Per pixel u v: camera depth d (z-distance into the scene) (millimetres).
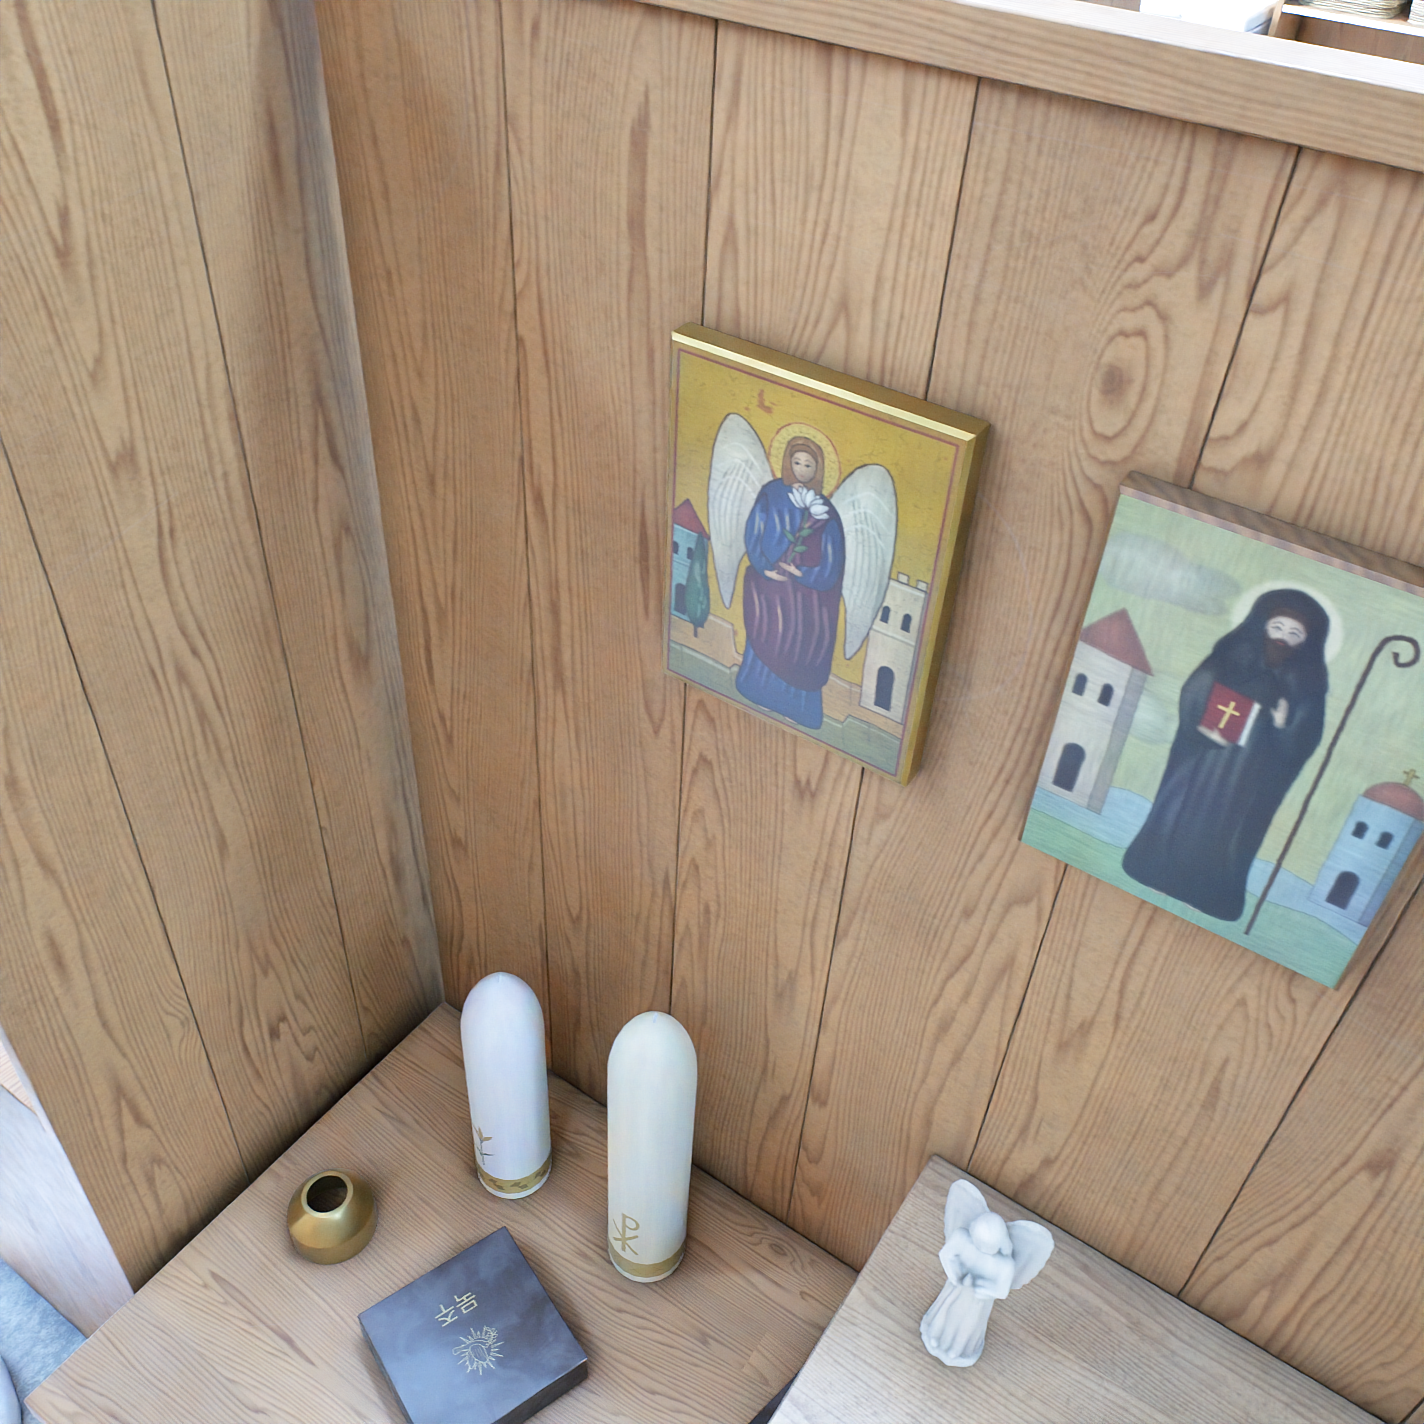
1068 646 756
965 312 685
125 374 846
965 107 630
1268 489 642
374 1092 1390
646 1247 1203
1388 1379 921
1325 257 574
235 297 894
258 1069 1272
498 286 866
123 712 956
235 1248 1253
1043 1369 959
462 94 800
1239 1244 937
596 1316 1220
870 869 955
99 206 786
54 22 722
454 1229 1278
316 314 959
